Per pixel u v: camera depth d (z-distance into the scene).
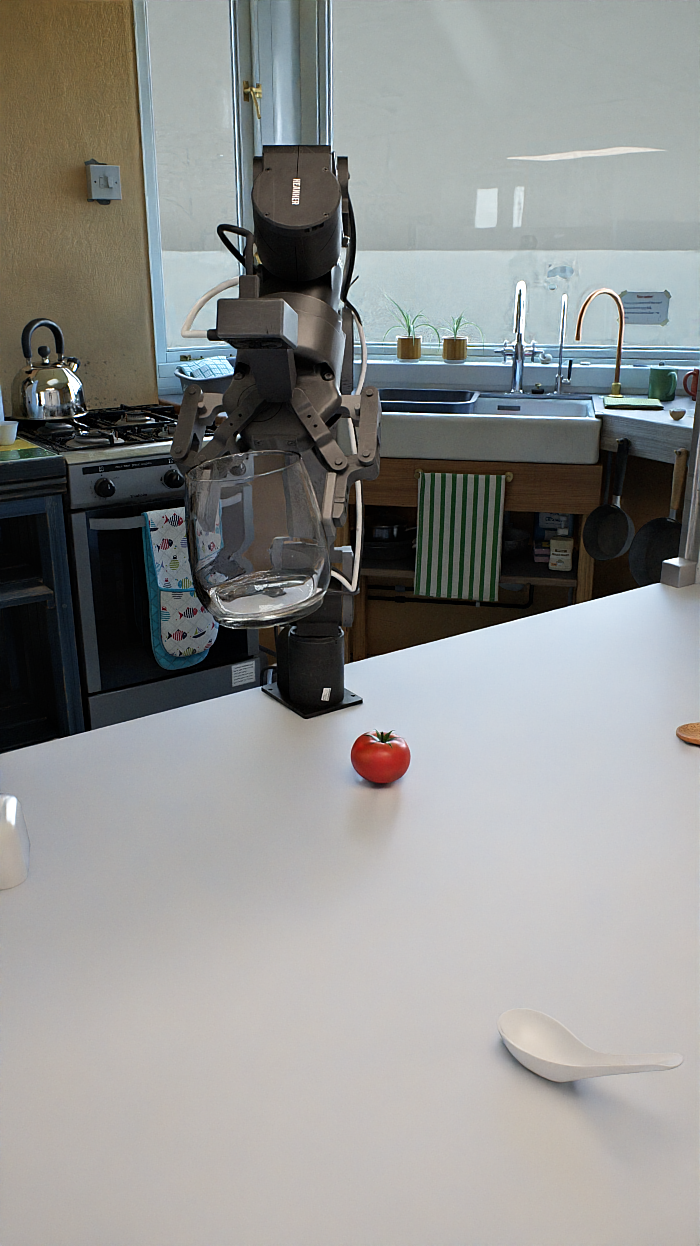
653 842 0.920
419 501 3.006
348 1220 0.562
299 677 1.171
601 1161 0.599
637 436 2.800
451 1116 0.630
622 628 1.437
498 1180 0.586
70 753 1.083
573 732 1.129
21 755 1.079
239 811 0.971
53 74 2.709
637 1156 0.602
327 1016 0.712
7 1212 0.567
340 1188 0.582
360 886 0.857
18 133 2.703
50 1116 0.630
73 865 0.886
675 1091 0.648
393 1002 0.725
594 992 0.734
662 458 2.745
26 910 0.826
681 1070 0.665
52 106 2.730
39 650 2.798
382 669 1.298
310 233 0.675
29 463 2.351
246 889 0.853
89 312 2.939
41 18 2.656
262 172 0.685
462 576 3.057
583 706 1.192
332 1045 0.686
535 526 3.333
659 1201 0.573
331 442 0.691
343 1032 0.697
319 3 3.149
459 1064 0.670
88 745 1.100
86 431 2.593
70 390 2.724
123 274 2.963
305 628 1.154
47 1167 0.595
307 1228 0.558
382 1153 0.604
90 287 2.921
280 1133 0.618
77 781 1.026
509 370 3.314
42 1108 0.636
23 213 2.765
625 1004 0.723
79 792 1.005
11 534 2.804
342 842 0.920
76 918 0.816
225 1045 0.686
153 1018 0.710
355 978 0.749
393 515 3.304
